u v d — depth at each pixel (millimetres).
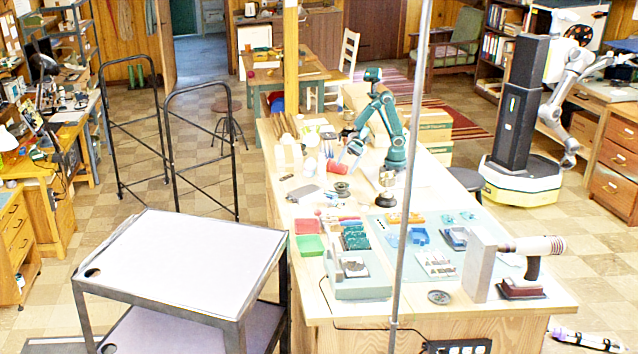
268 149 3169
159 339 2120
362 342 1914
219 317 1636
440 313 1772
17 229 3409
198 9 11379
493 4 5750
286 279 2160
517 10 5466
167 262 1940
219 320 1641
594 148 3917
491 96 5857
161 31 7162
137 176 5160
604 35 4518
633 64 3752
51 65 3693
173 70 7966
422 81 1381
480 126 5350
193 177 5000
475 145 4960
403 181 2600
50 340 3152
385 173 2420
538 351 1889
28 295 3592
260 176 4862
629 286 3038
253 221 4150
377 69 2763
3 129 3287
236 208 3805
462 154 4818
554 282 1838
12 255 3302
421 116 4521
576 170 4323
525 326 1840
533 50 3495
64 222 3997
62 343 3119
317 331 1897
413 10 7646
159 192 4791
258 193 4565
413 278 1937
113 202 4711
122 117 6886
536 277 1767
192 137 5954
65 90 5560
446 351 1849
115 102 7544
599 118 4158
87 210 4626
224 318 1628
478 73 6159
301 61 5401
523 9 5604
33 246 3718
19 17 5208
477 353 1861
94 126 6280
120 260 1985
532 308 1742
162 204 4575
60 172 3764
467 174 3155
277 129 3435
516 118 3723
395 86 6795
